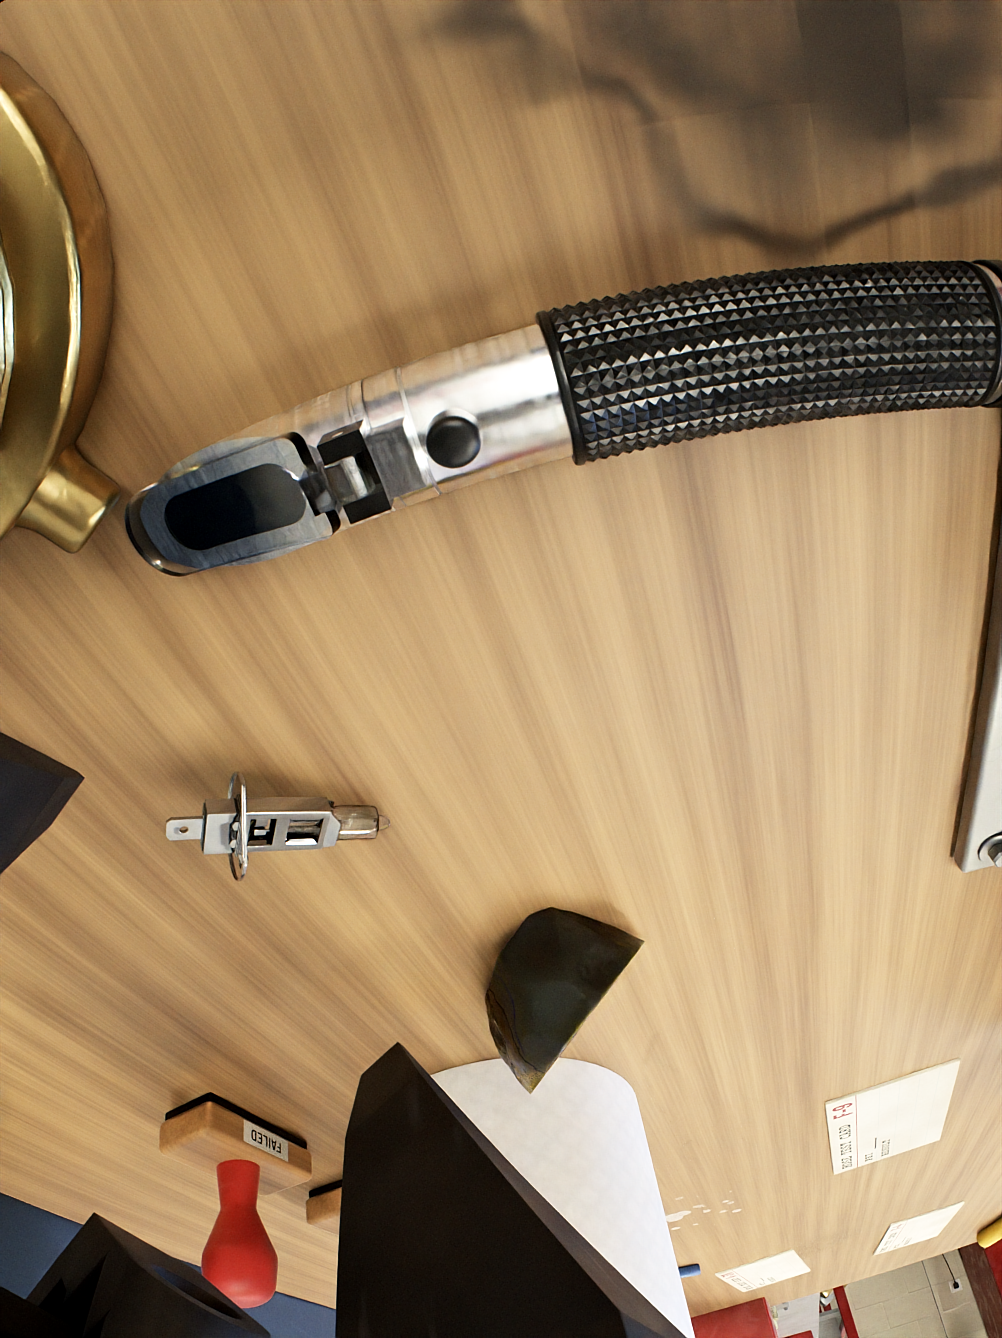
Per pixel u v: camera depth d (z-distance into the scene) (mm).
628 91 57
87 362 65
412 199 67
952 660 168
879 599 150
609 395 85
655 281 86
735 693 168
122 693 125
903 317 78
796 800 204
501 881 207
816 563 140
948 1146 528
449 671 146
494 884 207
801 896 243
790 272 77
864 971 293
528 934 221
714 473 119
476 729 161
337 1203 342
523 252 78
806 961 277
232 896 184
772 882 234
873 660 165
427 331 86
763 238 80
